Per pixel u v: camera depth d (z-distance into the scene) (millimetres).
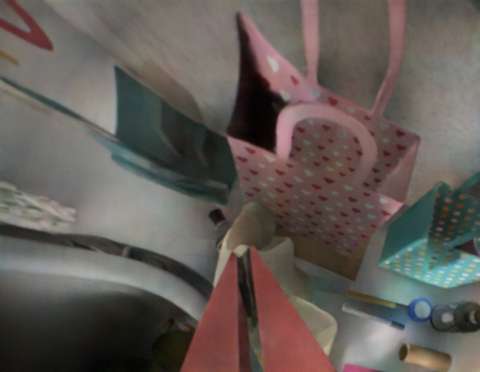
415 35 272
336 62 304
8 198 385
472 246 489
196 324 433
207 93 406
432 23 266
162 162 377
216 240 407
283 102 311
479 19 263
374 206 320
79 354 338
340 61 302
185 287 197
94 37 435
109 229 412
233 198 464
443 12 262
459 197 386
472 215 425
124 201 419
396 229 482
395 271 533
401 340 536
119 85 419
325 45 296
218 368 63
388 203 305
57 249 181
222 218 424
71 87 425
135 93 422
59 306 256
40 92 419
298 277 363
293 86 289
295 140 375
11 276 195
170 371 375
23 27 425
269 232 202
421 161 423
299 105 190
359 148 363
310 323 289
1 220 389
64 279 197
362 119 309
